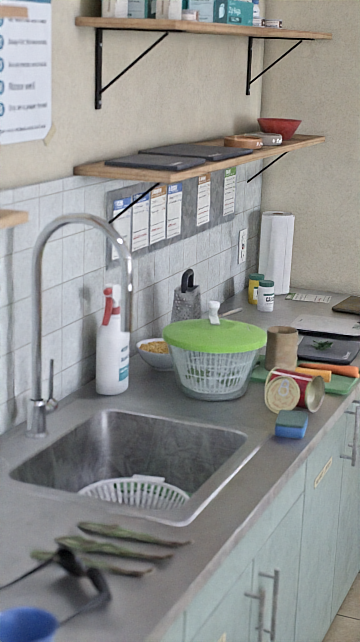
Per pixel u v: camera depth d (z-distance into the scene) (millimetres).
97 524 1876
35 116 2286
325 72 3599
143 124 2817
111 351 2541
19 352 2321
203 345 2480
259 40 3609
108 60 2579
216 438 2387
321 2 3552
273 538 2285
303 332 3208
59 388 2521
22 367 2342
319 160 3676
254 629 2236
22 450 2206
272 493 2074
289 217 3625
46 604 1614
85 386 2635
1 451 2196
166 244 3012
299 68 3630
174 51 2946
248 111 3599
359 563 3319
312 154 3681
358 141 3609
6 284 2232
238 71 3454
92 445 2440
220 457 2390
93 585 1654
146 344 2821
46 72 2305
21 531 1850
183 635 1811
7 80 2163
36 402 2259
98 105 2543
